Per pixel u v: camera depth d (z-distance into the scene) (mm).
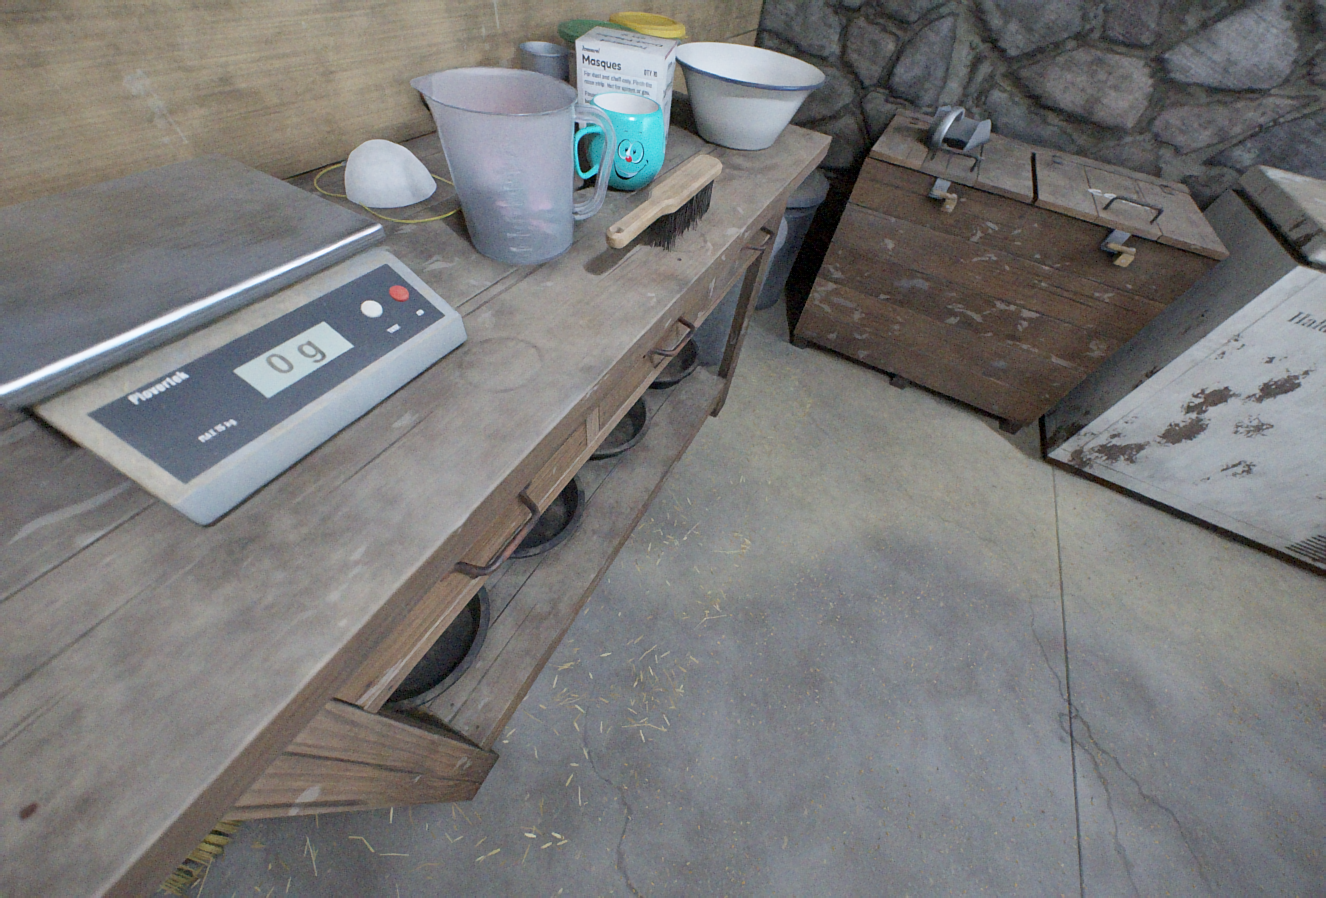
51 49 413
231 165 420
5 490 308
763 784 974
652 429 1305
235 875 805
